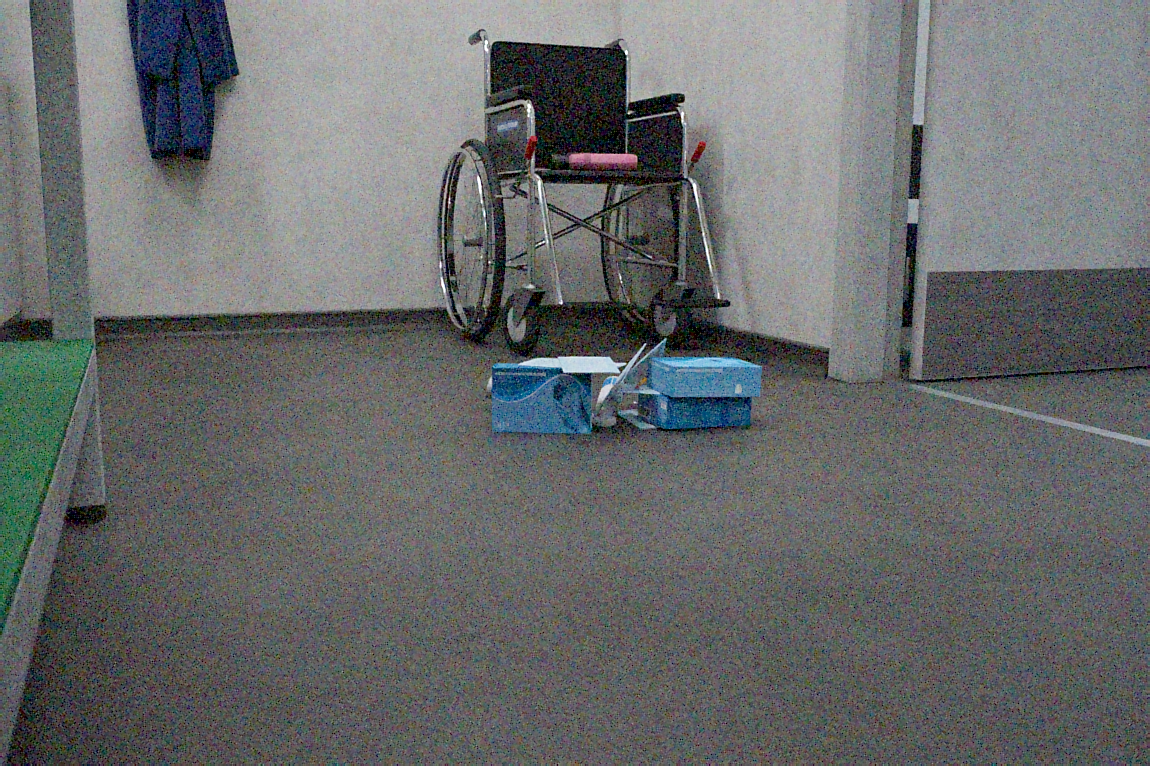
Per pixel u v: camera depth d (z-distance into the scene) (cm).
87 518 135.0
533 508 143.0
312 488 152.3
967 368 253.1
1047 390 239.6
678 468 165.5
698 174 314.4
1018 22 243.5
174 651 96.4
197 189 321.6
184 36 303.0
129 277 318.5
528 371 189.4
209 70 311.1
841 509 143.5
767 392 234.5
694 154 291.3
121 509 141.2
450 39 342.3
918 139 273.6
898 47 238.1
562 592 111.9
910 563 121.7
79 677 90.9
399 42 336.7
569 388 189.5
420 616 105.0
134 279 319.1
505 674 92.1
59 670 92.3
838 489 153.7
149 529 132.5
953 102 240.3
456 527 134.3
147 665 93.4
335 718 84.0
